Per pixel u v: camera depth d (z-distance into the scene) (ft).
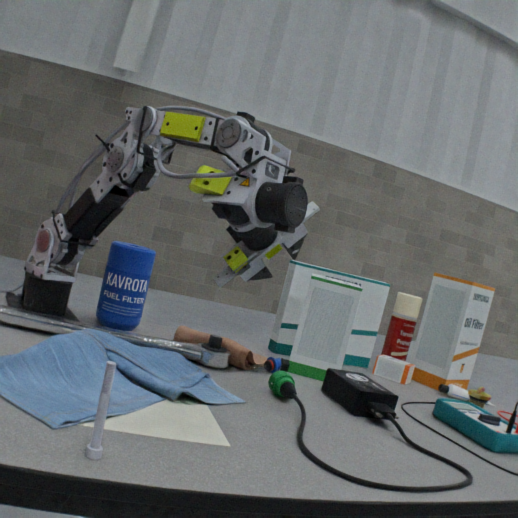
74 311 3.688
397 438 2.633
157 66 22.153
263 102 23.754
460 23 26.336
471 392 3.579
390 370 4.066
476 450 2.685
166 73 22.416
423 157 26.593
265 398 2.822
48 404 1.895
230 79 23.221
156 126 2.790
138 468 1.666
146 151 2.939
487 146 27.668
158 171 3.017
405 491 1.965
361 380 3.121
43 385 2.103
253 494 1.688
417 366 4.239
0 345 2.484
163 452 1.841
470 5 26.414
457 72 26.588
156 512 1.687
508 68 27.641
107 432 1.877
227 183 2.498
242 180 2.479
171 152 3.037
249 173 2.400
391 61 25.450
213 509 1.632
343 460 2.177
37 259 3.232
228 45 22.931
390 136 25.811
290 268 4.087
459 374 4.114
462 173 27.520
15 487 1.537
